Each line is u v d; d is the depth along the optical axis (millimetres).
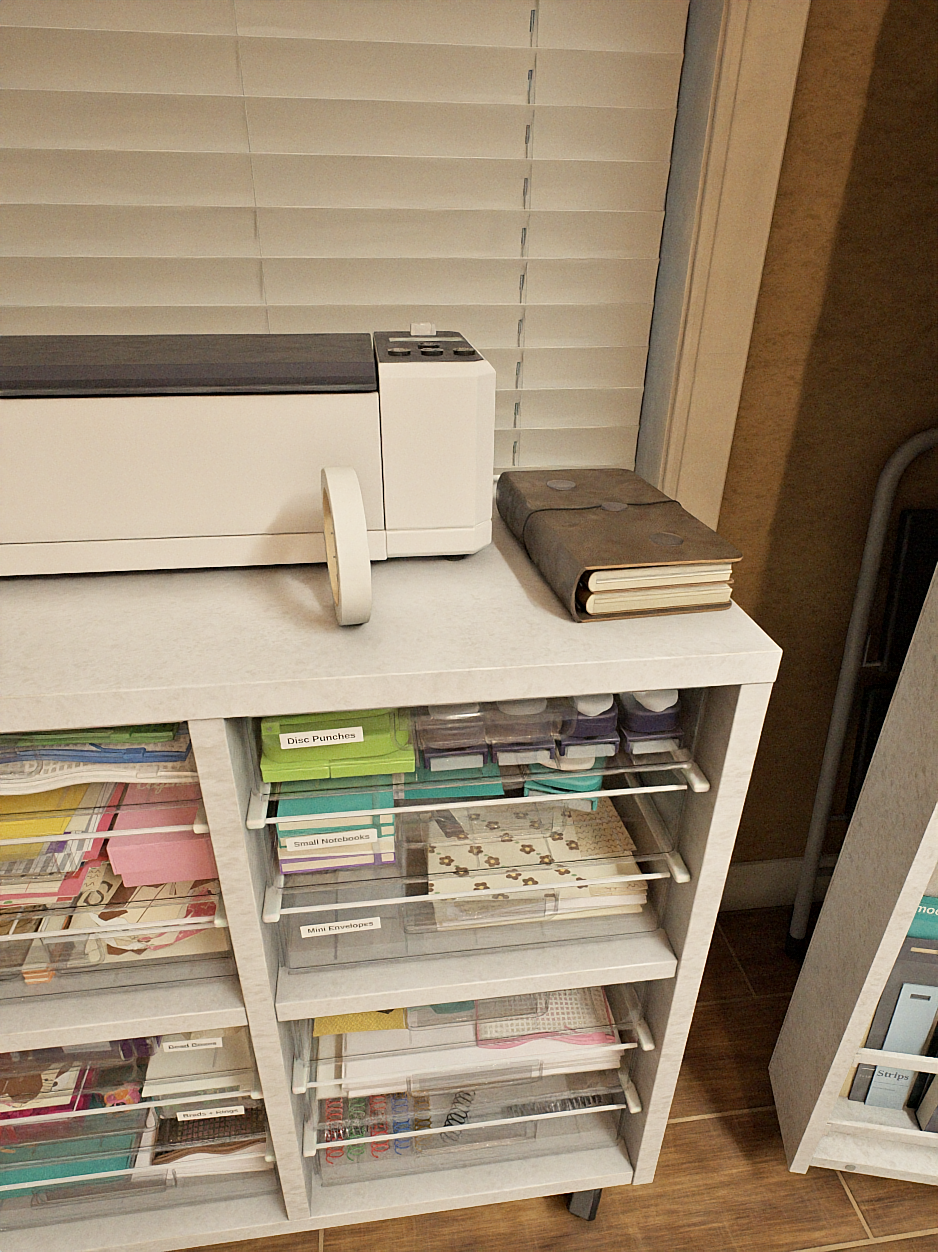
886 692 1022
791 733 1101
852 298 815
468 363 537
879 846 684
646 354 855
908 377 865
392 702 476
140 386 509
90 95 679
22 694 442
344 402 533
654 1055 720
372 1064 767
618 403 881
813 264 793
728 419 844
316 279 779
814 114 727
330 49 687
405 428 547
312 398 529
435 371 533
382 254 780
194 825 520
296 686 461
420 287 797
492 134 740
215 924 564
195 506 554
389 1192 785
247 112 703
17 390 497
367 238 769
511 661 480
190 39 670
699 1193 889
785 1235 853
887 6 693
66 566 563
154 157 708
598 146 758
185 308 770
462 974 632
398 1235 849
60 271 744
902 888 634
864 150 747
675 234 804
